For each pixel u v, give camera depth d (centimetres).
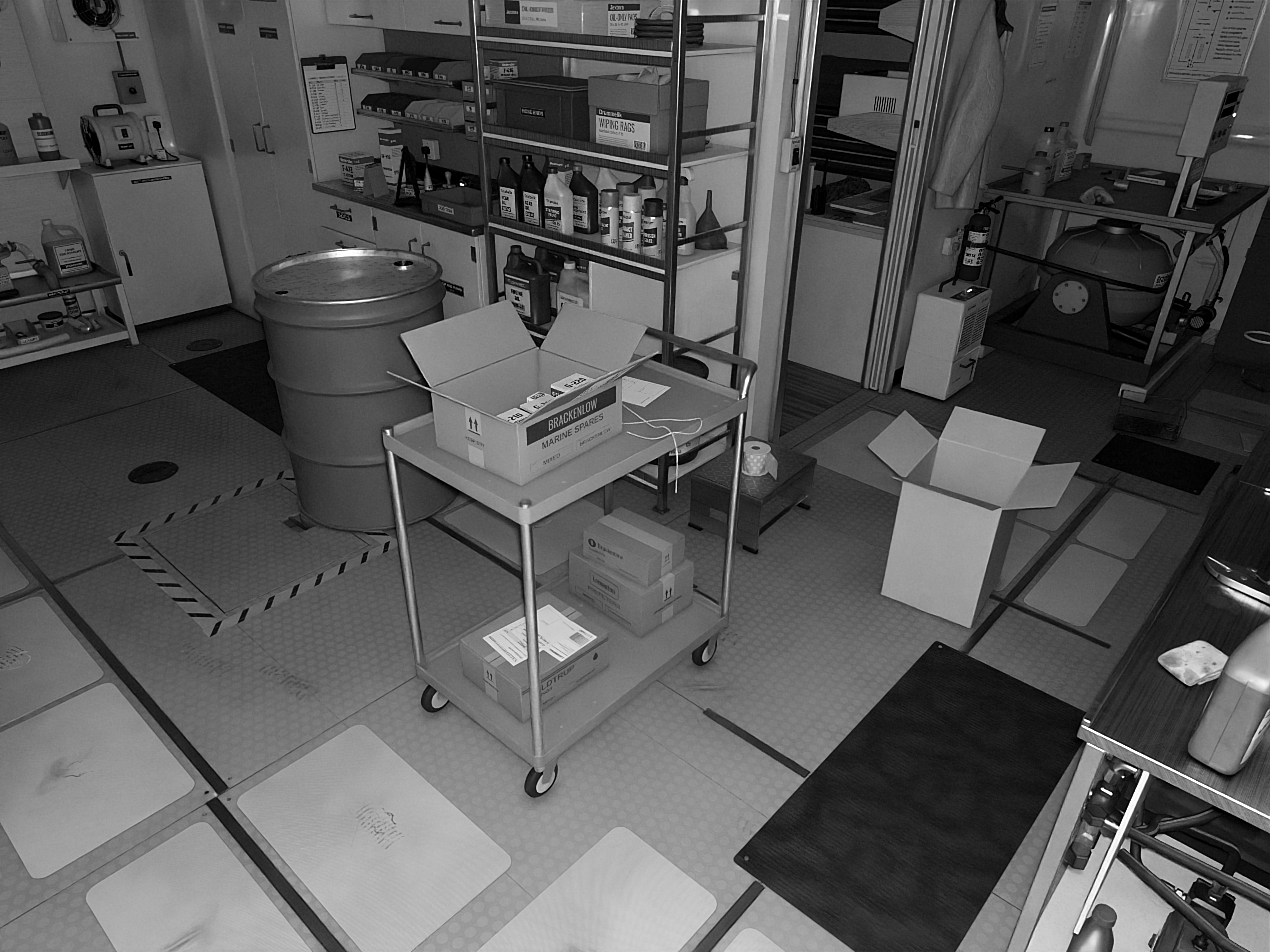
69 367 442.3
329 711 240.3
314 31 388.0
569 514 330.2
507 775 222.2
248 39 406.2
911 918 190.0
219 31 420.8
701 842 206.1
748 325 330.9
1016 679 256.1
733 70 296.2
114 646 261.6
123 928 184.8
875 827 210.3
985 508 243.0
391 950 181.7
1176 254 419.4
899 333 418.0
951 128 375.1
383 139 390.6
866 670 258.7
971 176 384.3
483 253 350.2
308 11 383.1
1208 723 115.6
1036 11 413.2
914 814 213.7
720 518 330.1
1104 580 299.9
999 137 432.1
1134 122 484.5
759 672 257.1
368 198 385.2
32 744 227.9
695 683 252.5
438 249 363.7
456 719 238.6
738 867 200.5
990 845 206.5
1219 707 113.7
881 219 424.0
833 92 514.9
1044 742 235.0
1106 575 302.5
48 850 200.7
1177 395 438.0
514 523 324.0
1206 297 487.1
